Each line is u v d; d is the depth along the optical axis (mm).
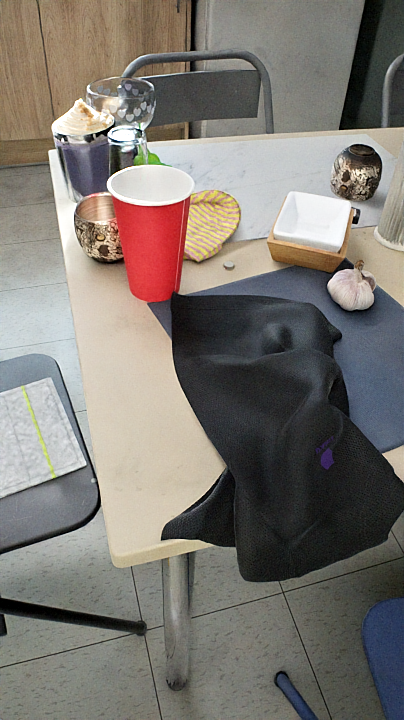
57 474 756
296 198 705
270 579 410
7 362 919
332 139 978
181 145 923
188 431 473
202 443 464
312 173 865
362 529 433
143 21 2150
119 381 513
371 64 2419
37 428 814
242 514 401
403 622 630
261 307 597
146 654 1000
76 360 1567
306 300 618
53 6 2022
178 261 576
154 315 587
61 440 800
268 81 1301
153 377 519
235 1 2042
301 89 2375
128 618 1047
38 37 2084
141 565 1128
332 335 561
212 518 389
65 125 682
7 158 2453
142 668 981
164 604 656
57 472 759
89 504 729
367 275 592
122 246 567
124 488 428
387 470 439
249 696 954
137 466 444
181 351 542
